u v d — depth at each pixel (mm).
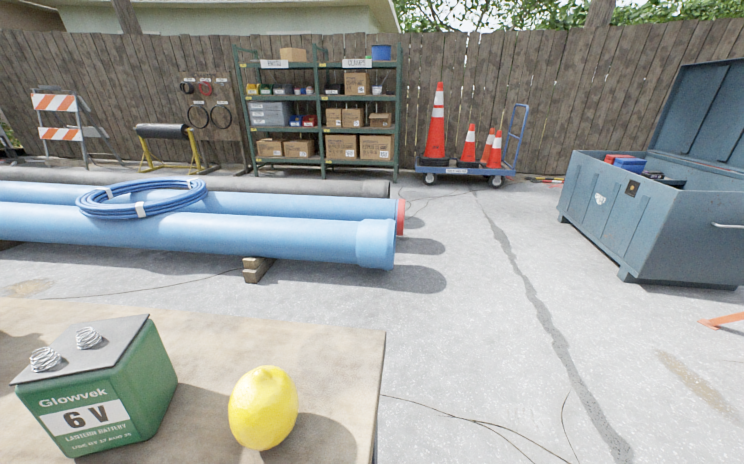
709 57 3579
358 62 3435
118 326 272
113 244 2102
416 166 3780
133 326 271
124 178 2974
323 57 4052
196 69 4302
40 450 275
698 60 3599
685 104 2364
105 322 276
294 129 3864
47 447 276
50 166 4364
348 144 3903
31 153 5249
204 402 310
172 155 4938
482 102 4060
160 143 4871
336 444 274
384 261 1838
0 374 346
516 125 4115
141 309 440
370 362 357
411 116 4231
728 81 2075
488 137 3927
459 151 4359
